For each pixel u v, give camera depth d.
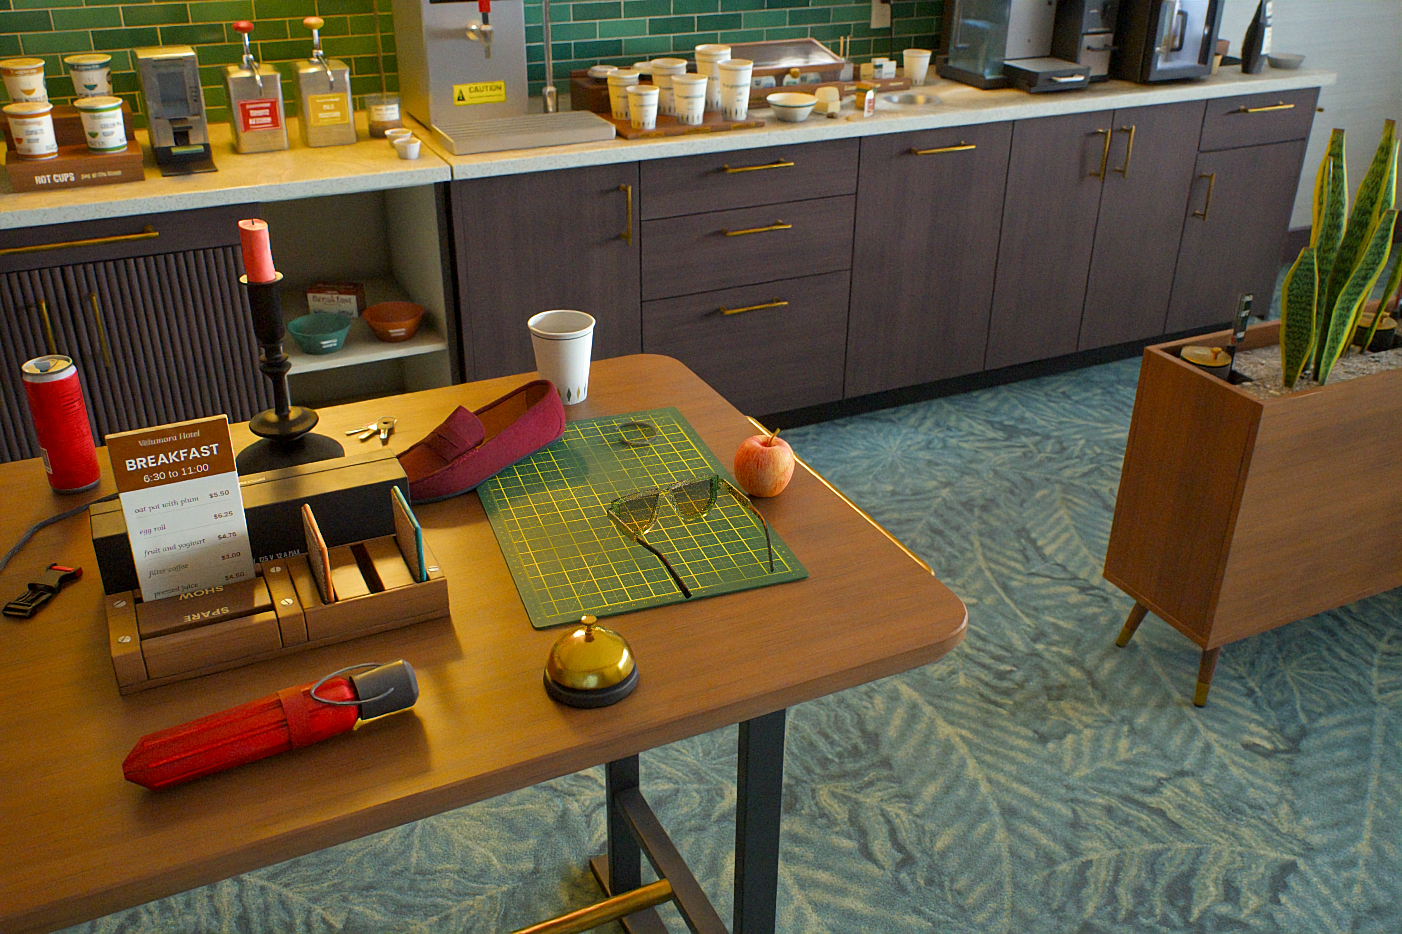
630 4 3.507
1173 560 2.507
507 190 2.962
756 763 1.458
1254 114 3.904
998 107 3.428
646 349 3.309
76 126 2.708
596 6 3.468
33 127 2.575
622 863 2.067
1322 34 4.709
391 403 1.731
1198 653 2.755
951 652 2.751
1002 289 3.757
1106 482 3.451
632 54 3.570
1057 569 3.055
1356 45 4.810
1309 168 4.982
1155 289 4.037
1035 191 3.654
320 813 1.029
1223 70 3.943
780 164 3.205
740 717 1.185
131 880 0.965
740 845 1.520
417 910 2.098
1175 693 2.630
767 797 1.491
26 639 1.238
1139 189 3.827
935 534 3.197
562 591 1.315
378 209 3.436
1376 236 2.247
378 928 2.063
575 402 1.736
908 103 3.576
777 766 1.476
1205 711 2.578
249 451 1.538
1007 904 2.120
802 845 2.236
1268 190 4.072
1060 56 3.728
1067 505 3.335
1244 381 2.466
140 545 1.194
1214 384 2.324
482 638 1.246
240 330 2.829
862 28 3.852
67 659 1.210
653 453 1.597
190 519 1.206
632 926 2.044
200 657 1.178
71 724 1.125
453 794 1.066
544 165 2.929
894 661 1.236
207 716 1.066
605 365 1.855
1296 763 2.440
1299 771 2.420
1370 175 2.271
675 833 2.260
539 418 1.574
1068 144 3.634
